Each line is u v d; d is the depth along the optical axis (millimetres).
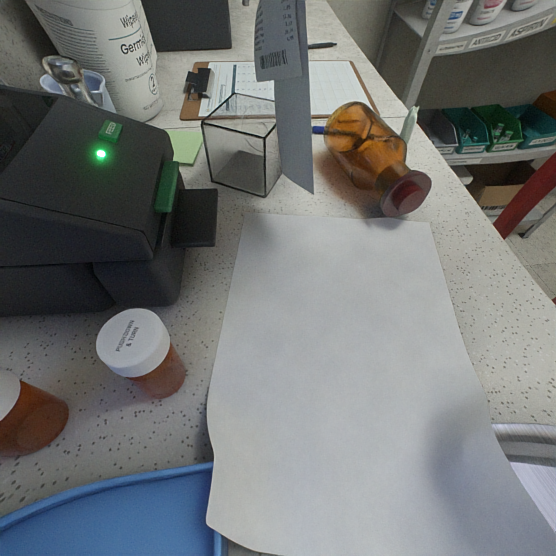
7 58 485
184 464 213
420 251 329
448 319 281
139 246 209
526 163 1462
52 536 180
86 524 180
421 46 853
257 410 234
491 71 1215
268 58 248
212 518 164
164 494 187
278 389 243
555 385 249
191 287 300
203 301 291
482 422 196
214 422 217
